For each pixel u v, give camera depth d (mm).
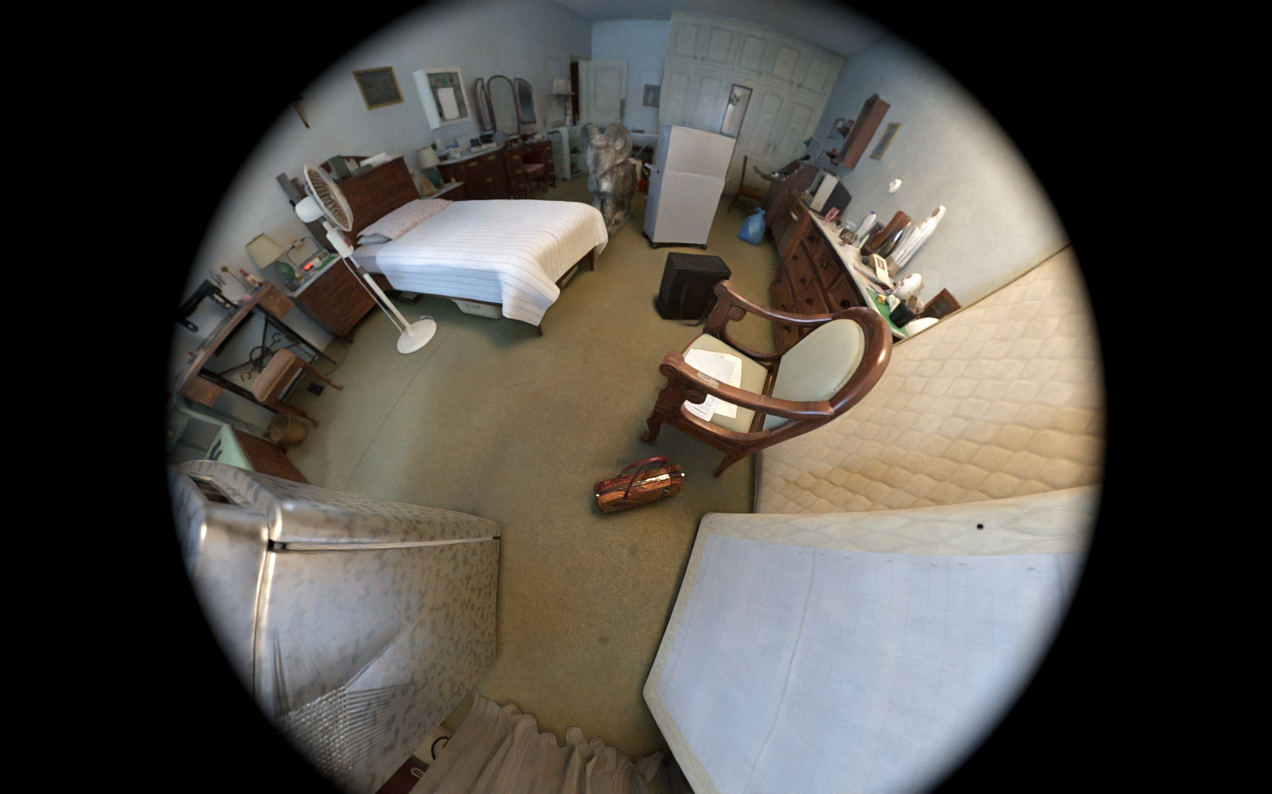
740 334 1630
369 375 1203
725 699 418
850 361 471
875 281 783
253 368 708
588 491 1071
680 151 1260
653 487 876
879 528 349
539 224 1113
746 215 3069
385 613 302
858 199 1263
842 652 284
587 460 1133
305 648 133
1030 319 216
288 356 726
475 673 534
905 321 597
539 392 1265
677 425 894
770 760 234
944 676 128
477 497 996
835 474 739
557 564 920
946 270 614
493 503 995
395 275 1108
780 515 633
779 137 2334
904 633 214
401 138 999
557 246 1131
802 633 379
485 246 988
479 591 681
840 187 1232
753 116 2191
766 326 1719
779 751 237
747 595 582
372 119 704
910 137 628
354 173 799
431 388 1210
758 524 689
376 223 1043
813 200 1426
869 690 201
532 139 2182
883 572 301
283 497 182
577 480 1087
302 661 121
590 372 1351
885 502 540
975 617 135
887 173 905
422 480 987
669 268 1317
